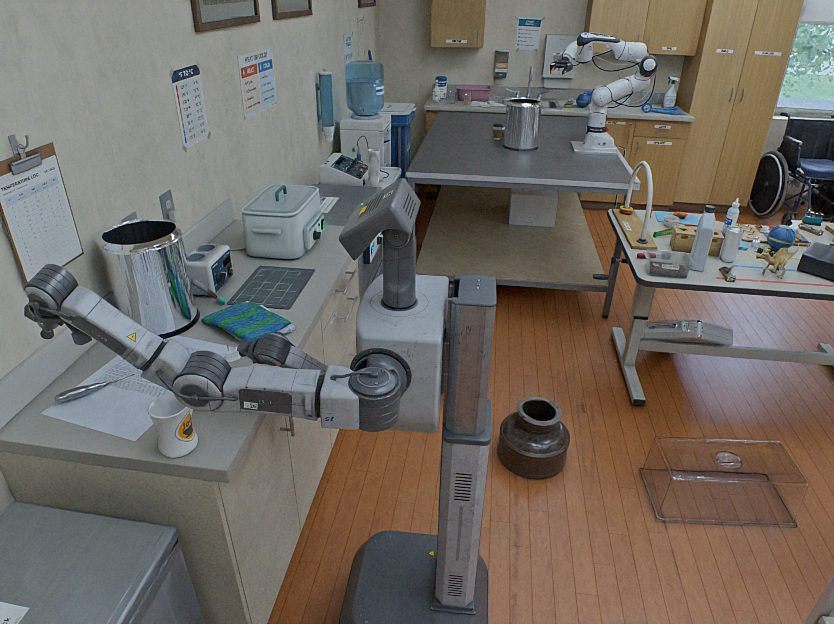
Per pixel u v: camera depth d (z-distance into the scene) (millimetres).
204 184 2304
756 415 2779
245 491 1463
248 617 1541
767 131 4845
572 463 2501
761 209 5182
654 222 2993
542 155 3667
